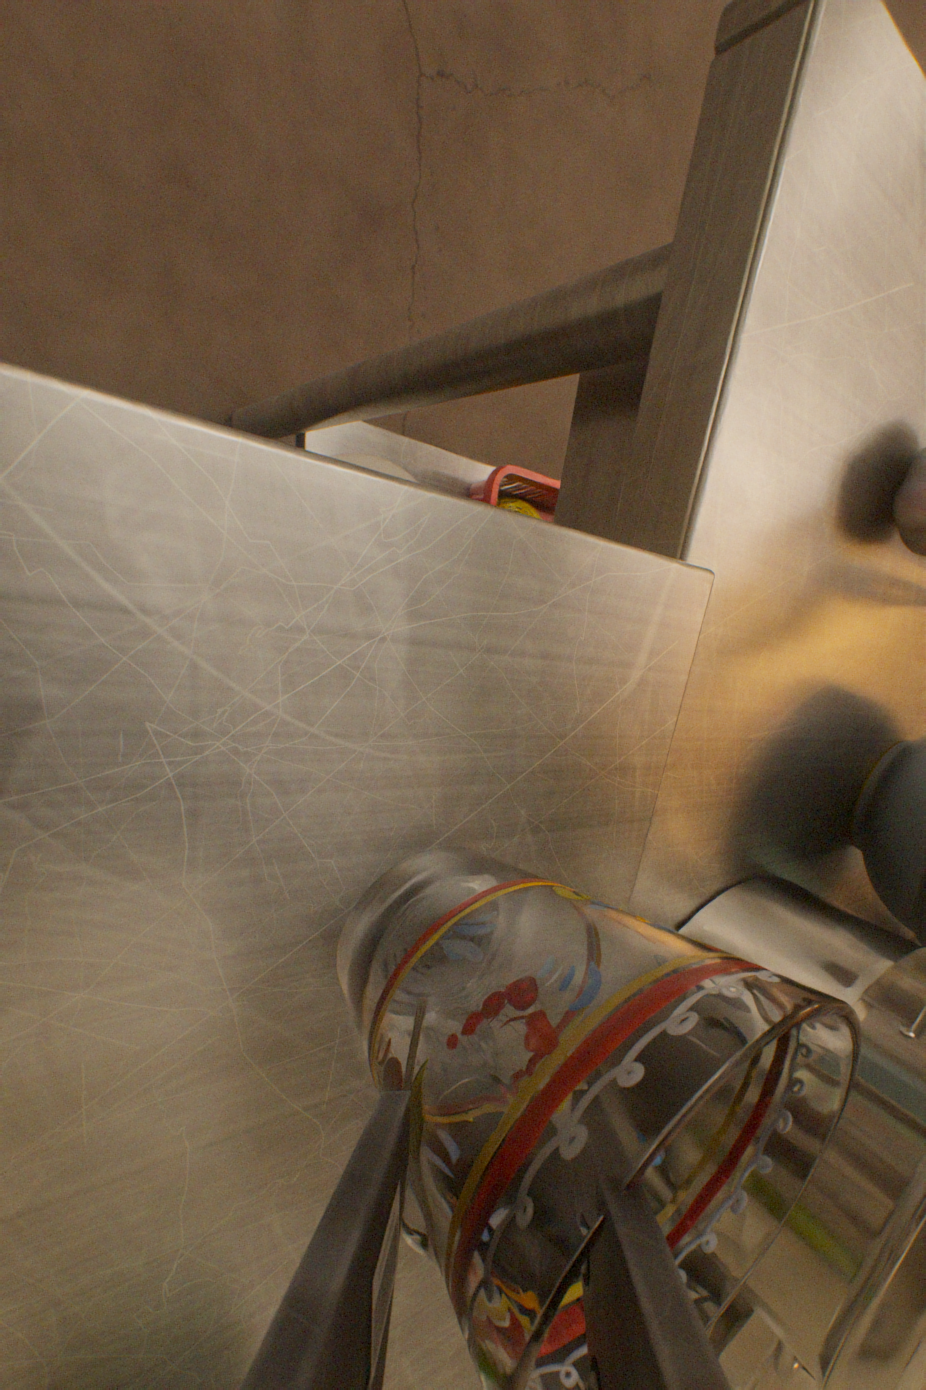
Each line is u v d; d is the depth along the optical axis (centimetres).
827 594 27.5
